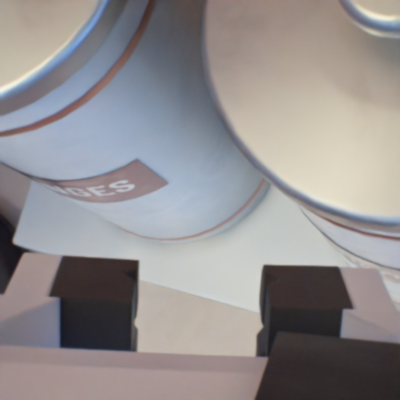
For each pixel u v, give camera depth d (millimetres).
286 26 245
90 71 280
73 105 288
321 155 238
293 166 239
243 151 245
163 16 300
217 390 77
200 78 343
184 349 542
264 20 247
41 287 120
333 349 83
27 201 495
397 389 72
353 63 238
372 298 121
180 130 349
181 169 374
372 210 233
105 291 120
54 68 263
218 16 252
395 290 378
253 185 443
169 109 332
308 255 455
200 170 386
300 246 457
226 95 247
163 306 549
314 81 240
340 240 302
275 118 242
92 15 261
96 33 265
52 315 117
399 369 78
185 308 546
